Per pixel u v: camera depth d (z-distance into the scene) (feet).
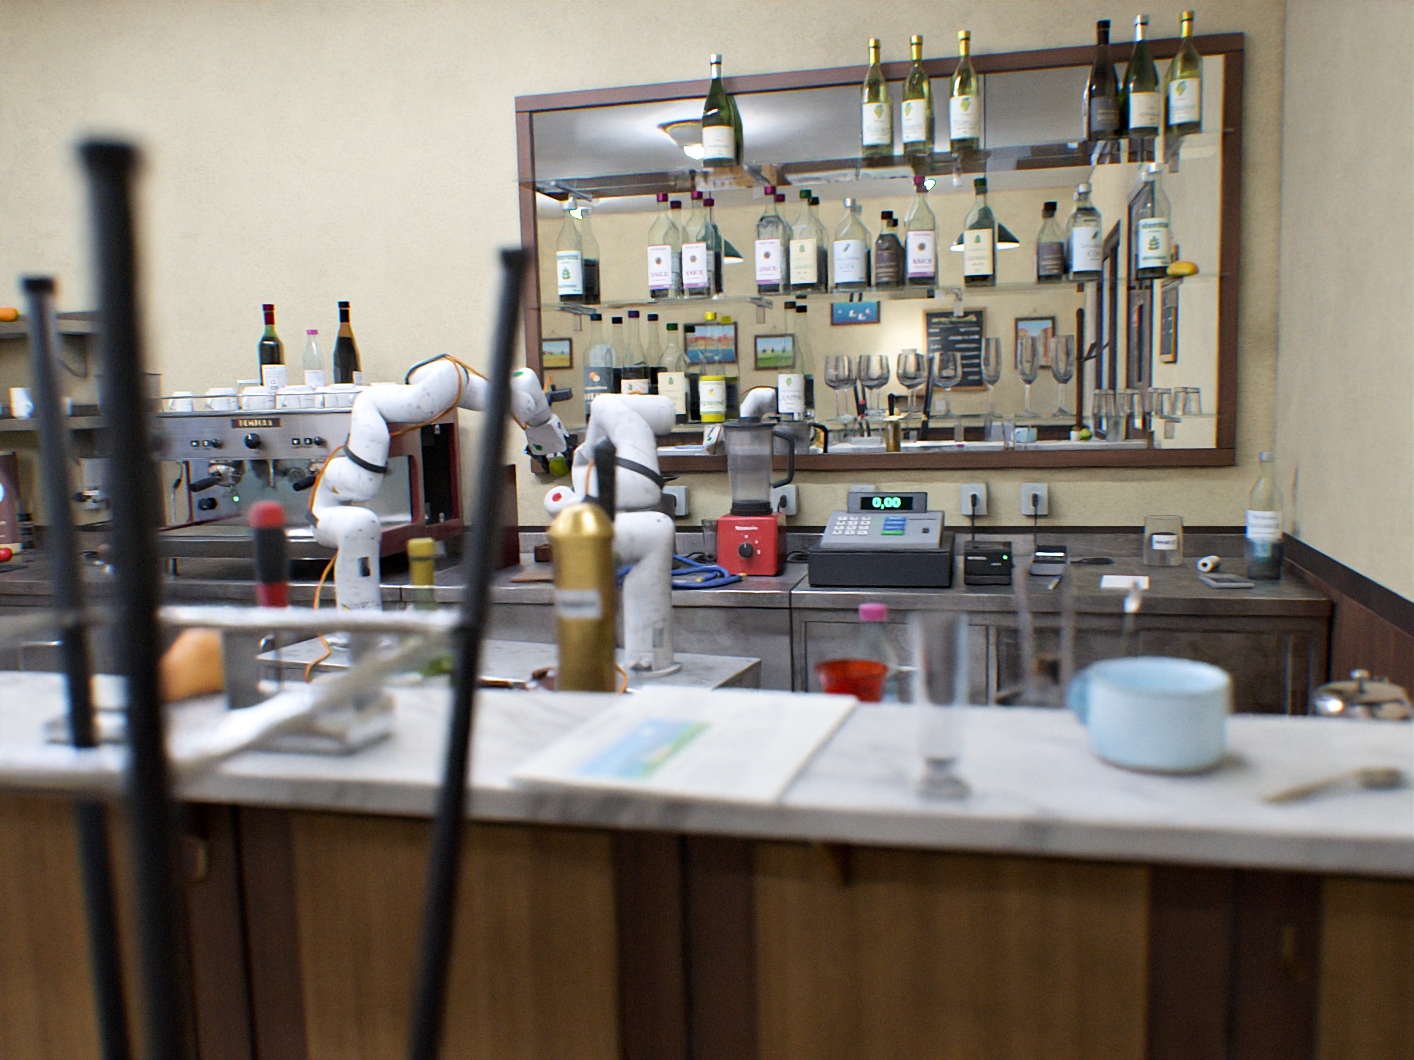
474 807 3.106
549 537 4.352
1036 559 9.652
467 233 11.648
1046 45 10.207
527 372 9.893
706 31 10.871
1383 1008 3.338
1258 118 9.888
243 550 10.446
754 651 9.425
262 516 3.437
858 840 2.876
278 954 4.215
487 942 3.988
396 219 11.806
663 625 7.695
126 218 1.417
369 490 8.615
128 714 1.572
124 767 1.602
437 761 3.289
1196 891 3.441
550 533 4.348
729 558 10.031
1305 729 3.349
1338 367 8.257
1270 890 3.392
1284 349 9.816
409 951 4.064
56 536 2.870
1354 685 4.952
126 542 1.512
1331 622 8.432
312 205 12.001
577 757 3.226
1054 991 3.555
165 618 1.571
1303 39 9.167
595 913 3.881
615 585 4.720
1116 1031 3.525
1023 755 3.196
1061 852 2.763
